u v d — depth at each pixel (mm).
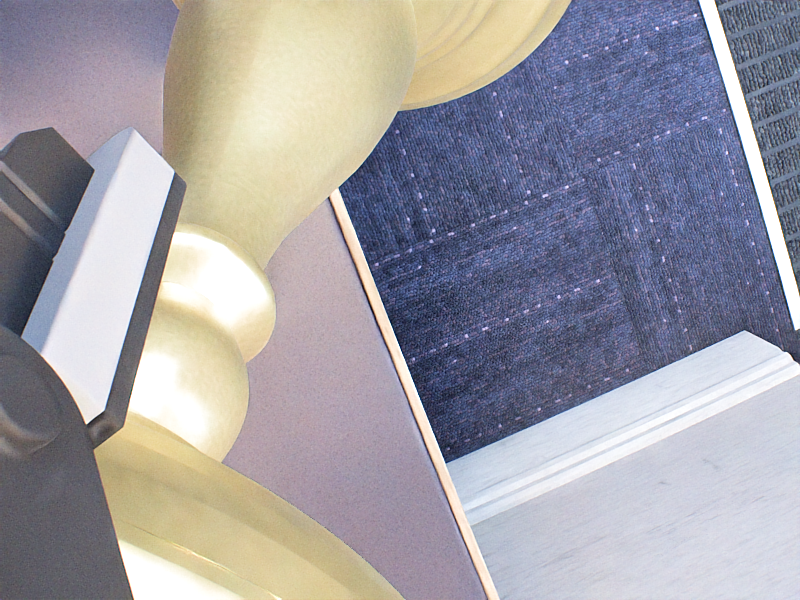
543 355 1423
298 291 427
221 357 154
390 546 454
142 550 80
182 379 148
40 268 73
